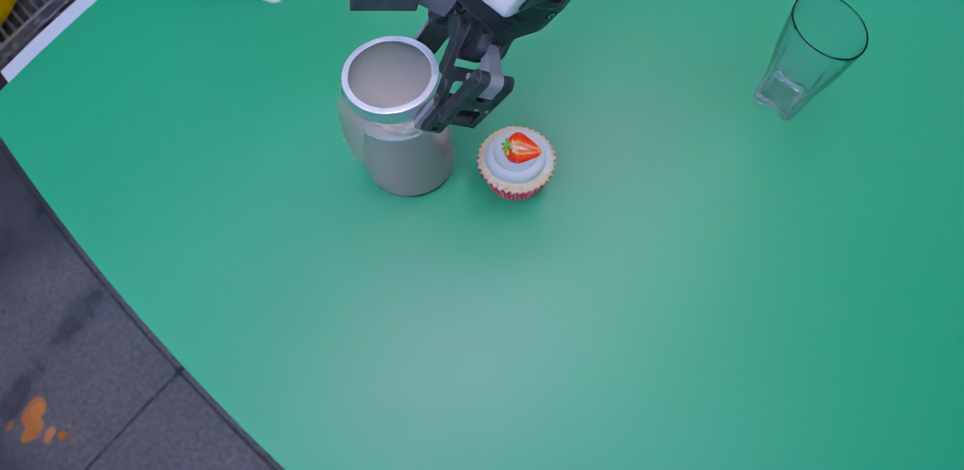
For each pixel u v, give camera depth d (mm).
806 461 583
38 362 1332
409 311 637
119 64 731
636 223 658
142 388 1315
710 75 708
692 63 712
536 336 628
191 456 1273
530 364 620
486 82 437
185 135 698
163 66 727
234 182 680
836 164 674
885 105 696
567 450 595
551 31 726
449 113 468
